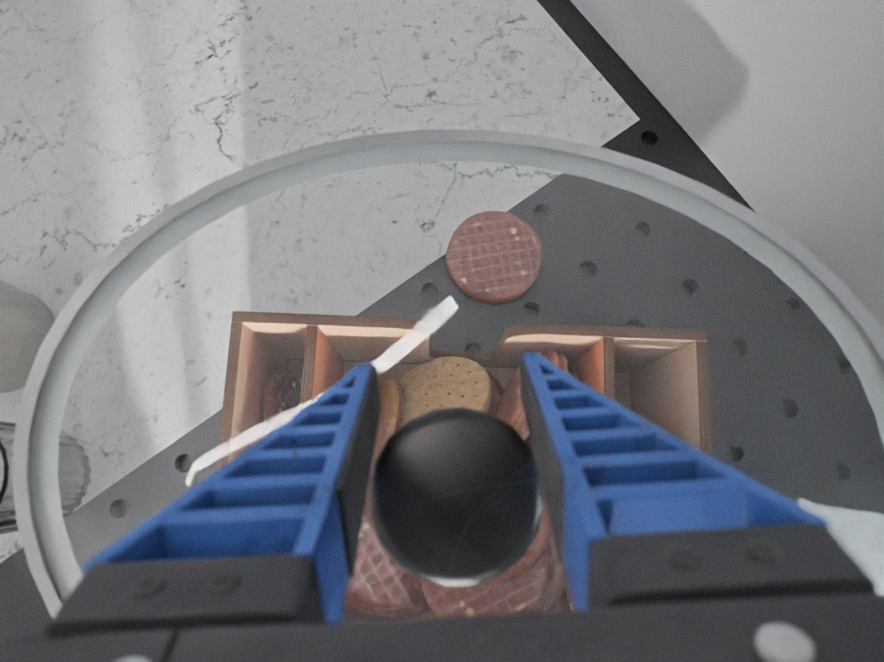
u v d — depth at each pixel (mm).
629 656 72
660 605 78
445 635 77
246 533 113
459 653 74
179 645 78
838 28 335
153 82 501
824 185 408
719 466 116
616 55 508
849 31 331
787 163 424
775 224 470
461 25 512
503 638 76
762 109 414
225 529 113
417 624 79
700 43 426
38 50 506
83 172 485
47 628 91
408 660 74
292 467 134
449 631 77
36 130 492
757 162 448
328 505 114
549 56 506
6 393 451
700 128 477
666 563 92
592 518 104
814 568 89
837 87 357
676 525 111
